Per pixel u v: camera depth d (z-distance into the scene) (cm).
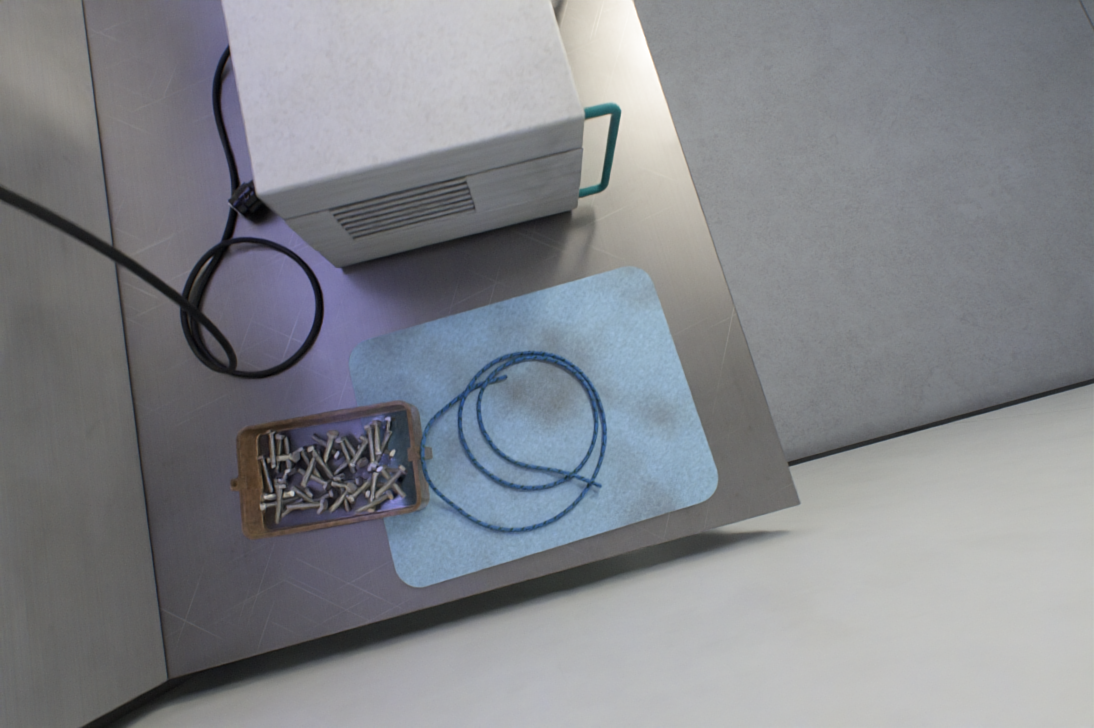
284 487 56.4
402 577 57.1
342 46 48.4
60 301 54.4
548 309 62.2
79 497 50.9
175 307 62.7
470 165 49.7
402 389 60.6
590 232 64.2
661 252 63.7
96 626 49.2
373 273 63.4
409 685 42.9
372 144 46.7
